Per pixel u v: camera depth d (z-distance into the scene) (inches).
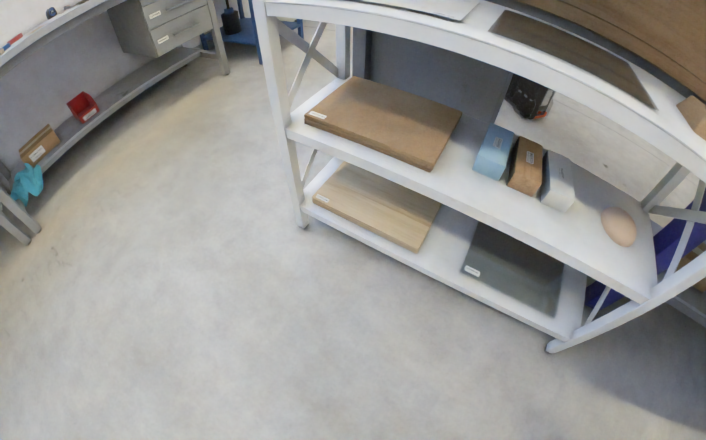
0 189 33.62
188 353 33.99
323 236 45.13
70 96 56.98
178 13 54.02
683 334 30.41
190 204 49.05
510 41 14.24
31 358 29.56
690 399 23.08
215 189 51.05
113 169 55.56
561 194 22.02
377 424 29.50
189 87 75.32
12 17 31.65
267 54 23.11
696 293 27.54
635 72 15.03
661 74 15.89
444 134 27.45
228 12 77.33
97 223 46.56
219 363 33.53
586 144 60.83
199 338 35.35
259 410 30.29
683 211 16.86
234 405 30.44
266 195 50.04
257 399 31.09
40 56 43.72
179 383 31.46
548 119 66.19
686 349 28.61
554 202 23.00
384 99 31.01
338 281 40.75
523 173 23.38
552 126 64.34
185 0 53.46
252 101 68.25
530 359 32.91
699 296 27.11
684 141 9.69
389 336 36.06
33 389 26.58
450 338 35.57
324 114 29.25
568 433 25.96
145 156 57.53
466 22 15.76
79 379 29.47
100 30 55.39
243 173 53.29
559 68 12.54
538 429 27.10
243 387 31.89
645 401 25.71
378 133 27.35
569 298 31.50
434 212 38.35
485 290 32.94
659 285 16.85
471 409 29.86
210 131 61.54
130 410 28.30
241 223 46.59
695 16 9.83
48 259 41.24
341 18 17.44
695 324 30.84
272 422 29.49
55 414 25.30
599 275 19.87
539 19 19.38
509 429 27.73
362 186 41.05
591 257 20.36
